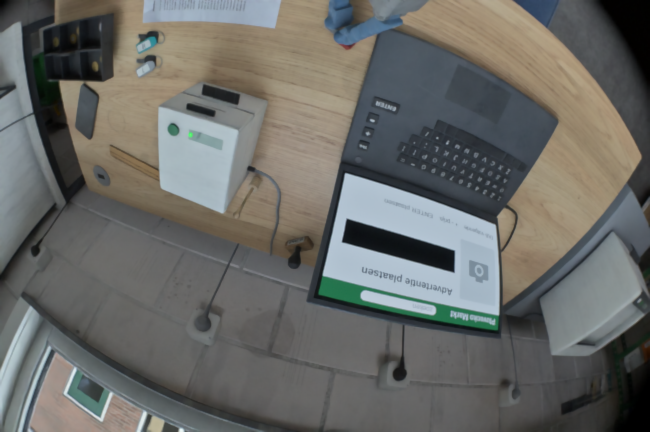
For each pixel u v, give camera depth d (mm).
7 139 351
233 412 479
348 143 396
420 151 374
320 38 298
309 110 385
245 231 629
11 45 207
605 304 317
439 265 360
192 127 305
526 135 291
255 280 725
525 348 729
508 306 690
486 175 365
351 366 613
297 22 285
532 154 308
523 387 609
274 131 424
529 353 715
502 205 396
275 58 331
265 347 604
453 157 362
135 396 474
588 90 190
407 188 414
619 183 252
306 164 460
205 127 303
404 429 509
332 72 333
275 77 354
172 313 599
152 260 682
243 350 587
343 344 652
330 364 608
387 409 544
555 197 355
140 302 596
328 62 323
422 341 697
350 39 252
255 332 625
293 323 665
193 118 295
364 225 375
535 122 270
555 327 483
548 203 371
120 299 577
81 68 301
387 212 389
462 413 545
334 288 333
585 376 639
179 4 270
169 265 687
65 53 256
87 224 689
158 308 596
